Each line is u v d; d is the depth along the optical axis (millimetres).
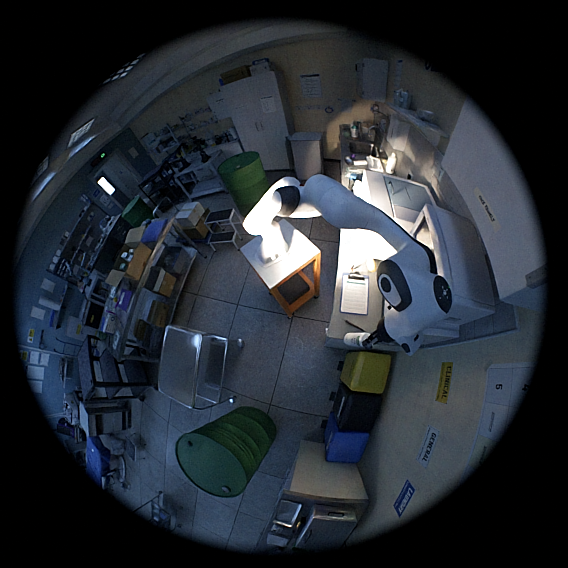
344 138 1676
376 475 522
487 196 137
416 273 250
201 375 1406
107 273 2519
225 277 2209
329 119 1948
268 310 1930
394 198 655
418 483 234
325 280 1931
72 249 1718
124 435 1467
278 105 1571
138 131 2120
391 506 244
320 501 446
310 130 2271
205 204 2994
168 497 932
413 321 262
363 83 863
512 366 141
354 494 466
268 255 1029
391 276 282
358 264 974
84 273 1993
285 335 1791
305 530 280
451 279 300
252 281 2106
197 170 2971
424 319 236
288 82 1402
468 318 309
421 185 664
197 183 3039
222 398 1627
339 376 1516
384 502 298
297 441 1302
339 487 556
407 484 277
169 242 2808
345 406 964
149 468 1189
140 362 1766
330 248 2070
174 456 1313
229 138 2419
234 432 918
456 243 319
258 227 764
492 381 195
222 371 1382
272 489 1033
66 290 1597
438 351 568
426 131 454
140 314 2332
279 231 929
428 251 288
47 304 1180
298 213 516
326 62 953
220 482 579
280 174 2893
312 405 1450
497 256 136
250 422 1171
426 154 627
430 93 317
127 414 1555
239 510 878
